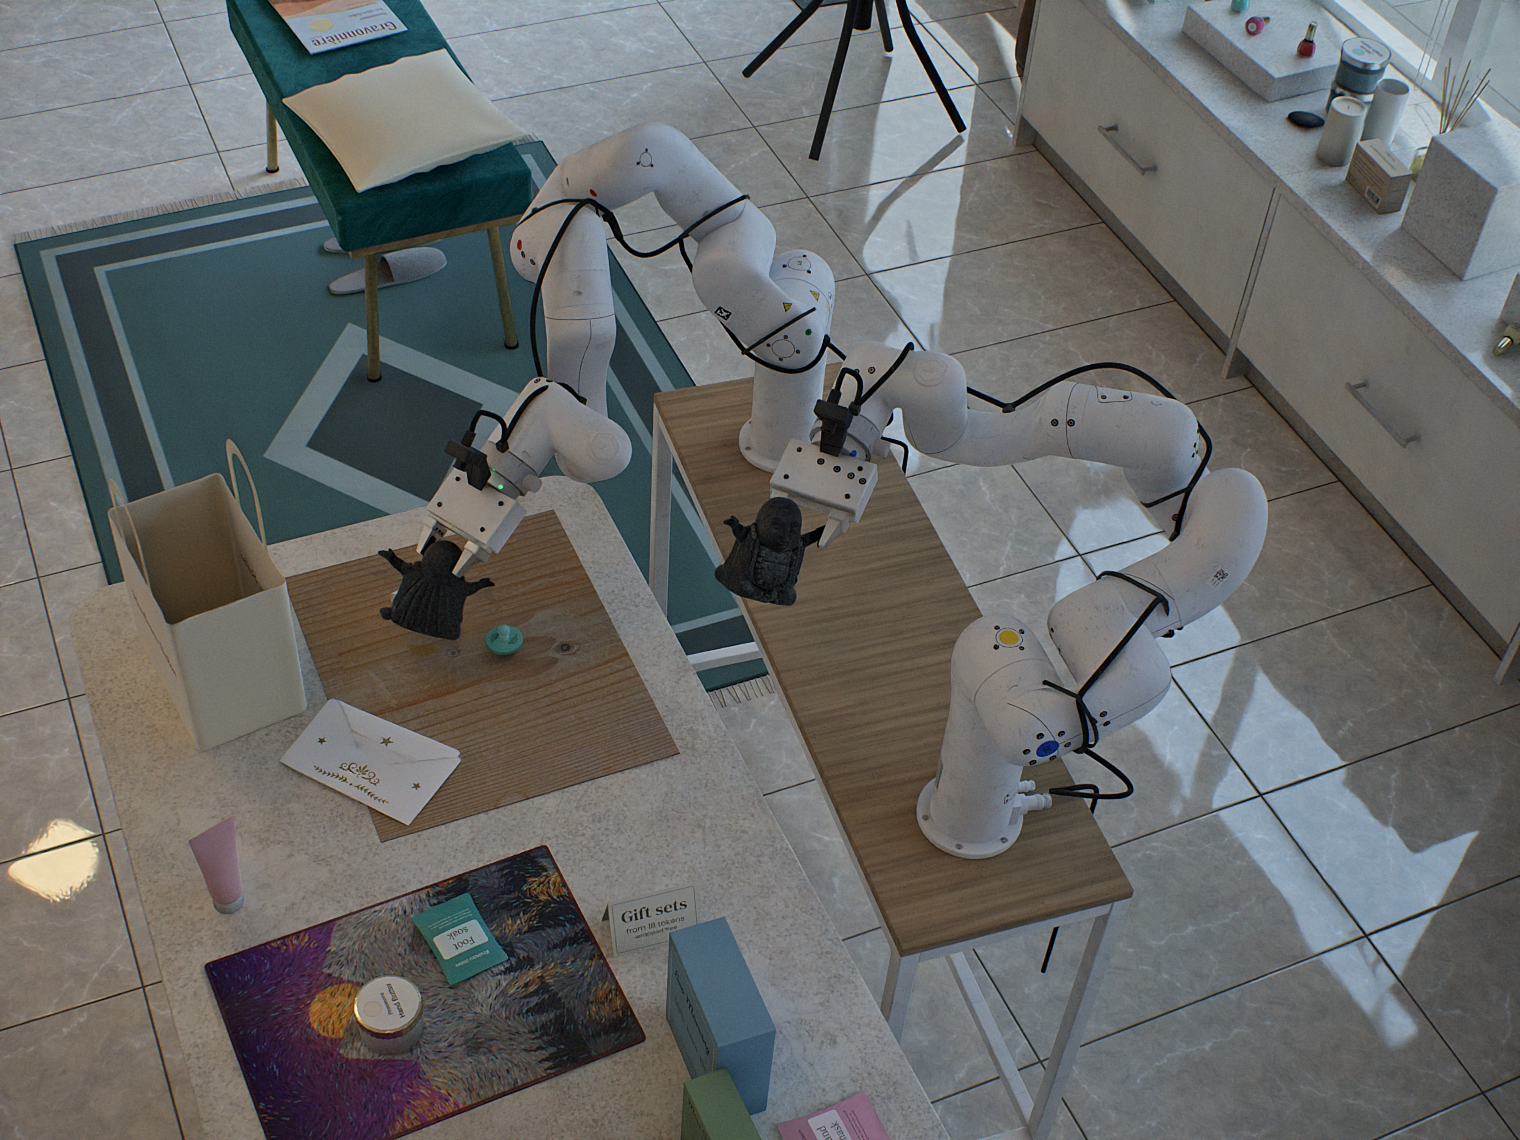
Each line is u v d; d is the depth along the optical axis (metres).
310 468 3.693
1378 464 3.635
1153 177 4.087
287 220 4.234
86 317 3.969
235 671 2.209
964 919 2.199
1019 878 2.242
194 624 2.126
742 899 2.167
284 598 2.173
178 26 4.779
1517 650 3.408
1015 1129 2.666
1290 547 3.697
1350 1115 2.857
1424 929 3.097
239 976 2.058
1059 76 4.328
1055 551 3.654
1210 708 3.402
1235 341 3.965
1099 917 2.292
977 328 4.109
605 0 4.969
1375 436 3.622
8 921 2.962
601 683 2.372
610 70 4.736
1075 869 2.255
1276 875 3.158
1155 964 3.026
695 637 3.446
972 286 4.210
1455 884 3.163
